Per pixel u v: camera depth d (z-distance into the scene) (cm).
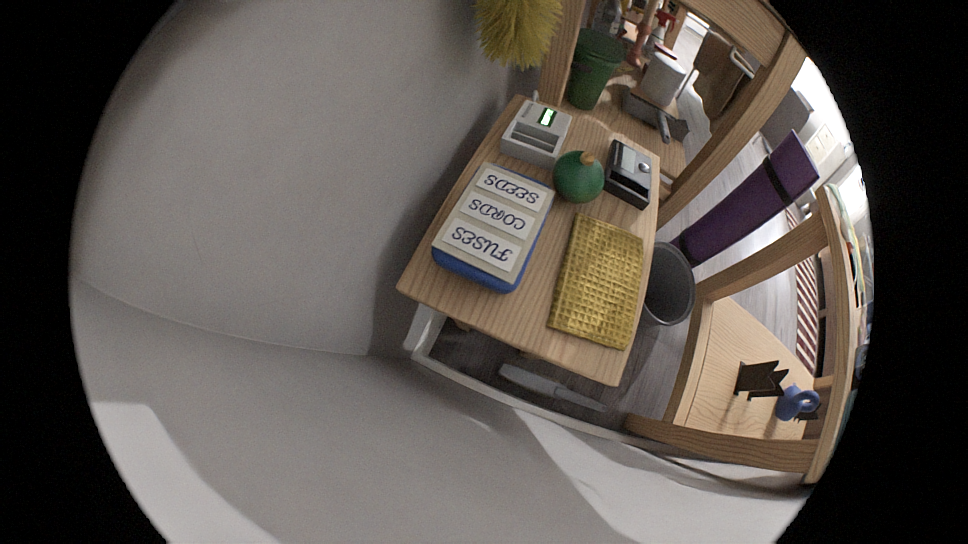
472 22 18.0
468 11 16.2
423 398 25.1
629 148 28.5
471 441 17.7
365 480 7.1
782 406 29.4
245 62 5.1
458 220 23.1
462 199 23.9
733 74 22.4
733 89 24.2
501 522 7.4
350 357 25.6
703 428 37.0
